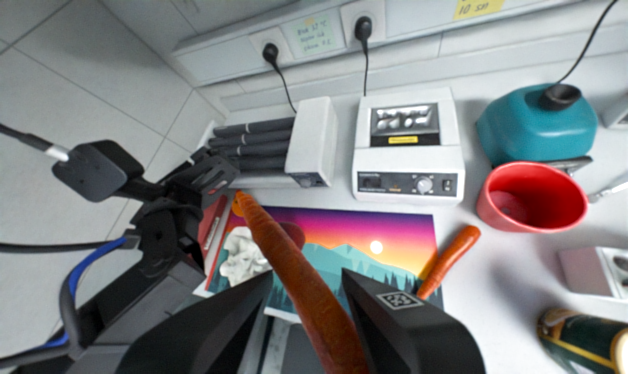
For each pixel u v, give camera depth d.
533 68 0.464
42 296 0.396
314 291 0.112
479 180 0.392
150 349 0.053
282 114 0.675
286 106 0.688
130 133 0.537
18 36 0.377
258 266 0.424
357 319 0.099
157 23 0.516
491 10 0.359
